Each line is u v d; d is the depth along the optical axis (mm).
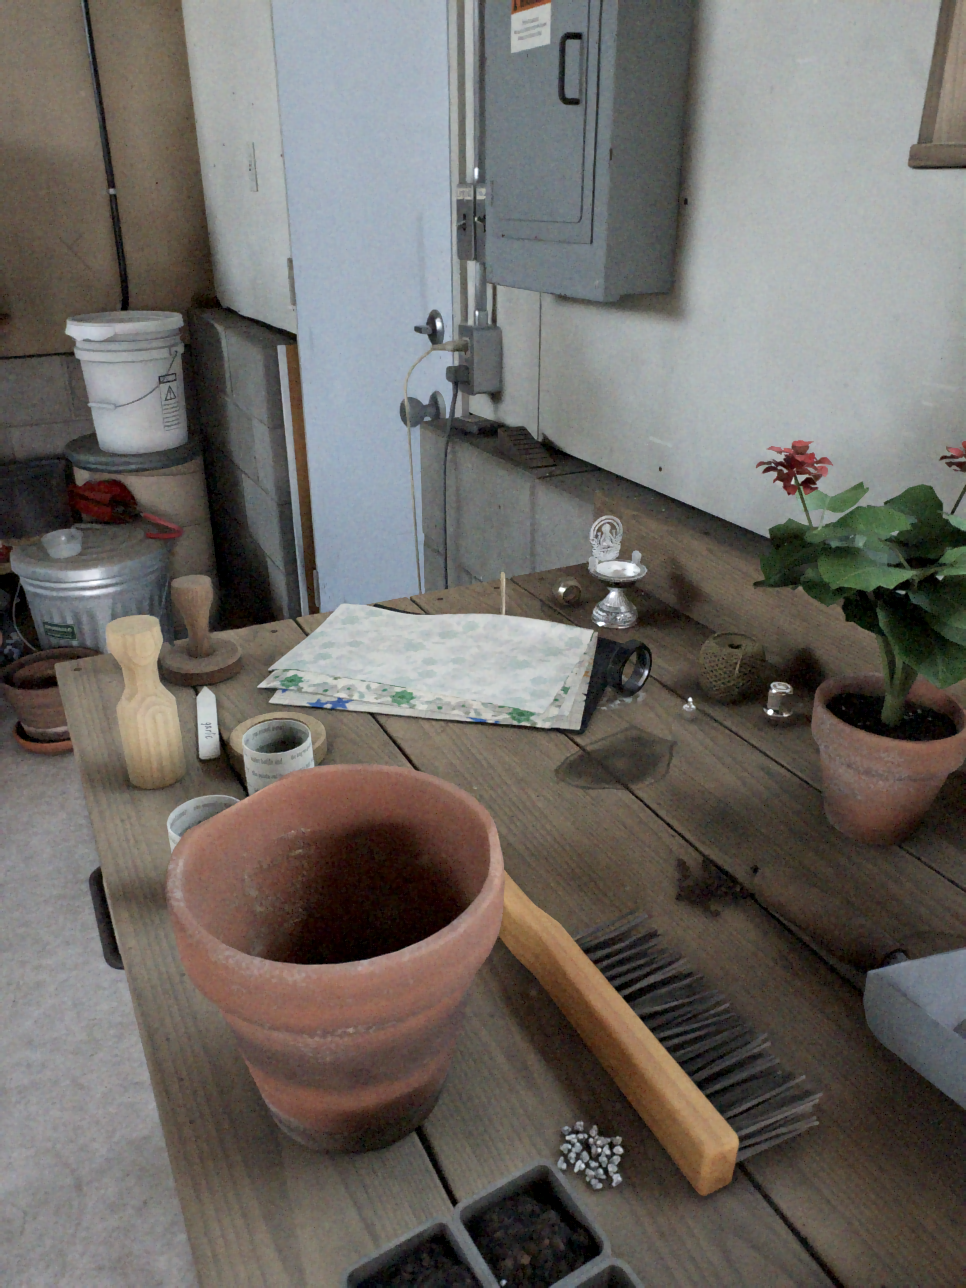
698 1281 396
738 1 952
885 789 628
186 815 612
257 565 2964
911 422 868
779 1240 411
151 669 695
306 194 2159
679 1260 404
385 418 1992
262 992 372
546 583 1096
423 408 1712
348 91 1831
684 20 1005
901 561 533
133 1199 1359
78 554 2524
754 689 829
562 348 1362
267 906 488
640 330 1195
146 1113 1486
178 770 729
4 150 2791
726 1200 427
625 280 1089
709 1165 418
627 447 1268
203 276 3158
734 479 1094
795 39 899
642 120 1026
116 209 2954
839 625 820
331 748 774
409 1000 382
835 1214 421
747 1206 425
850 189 877
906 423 873
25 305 2961
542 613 1019
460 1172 440
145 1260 1282
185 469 2894
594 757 759
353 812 498
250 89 2418
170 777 724
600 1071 490
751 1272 399
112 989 1717
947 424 836
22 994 1707
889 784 624
